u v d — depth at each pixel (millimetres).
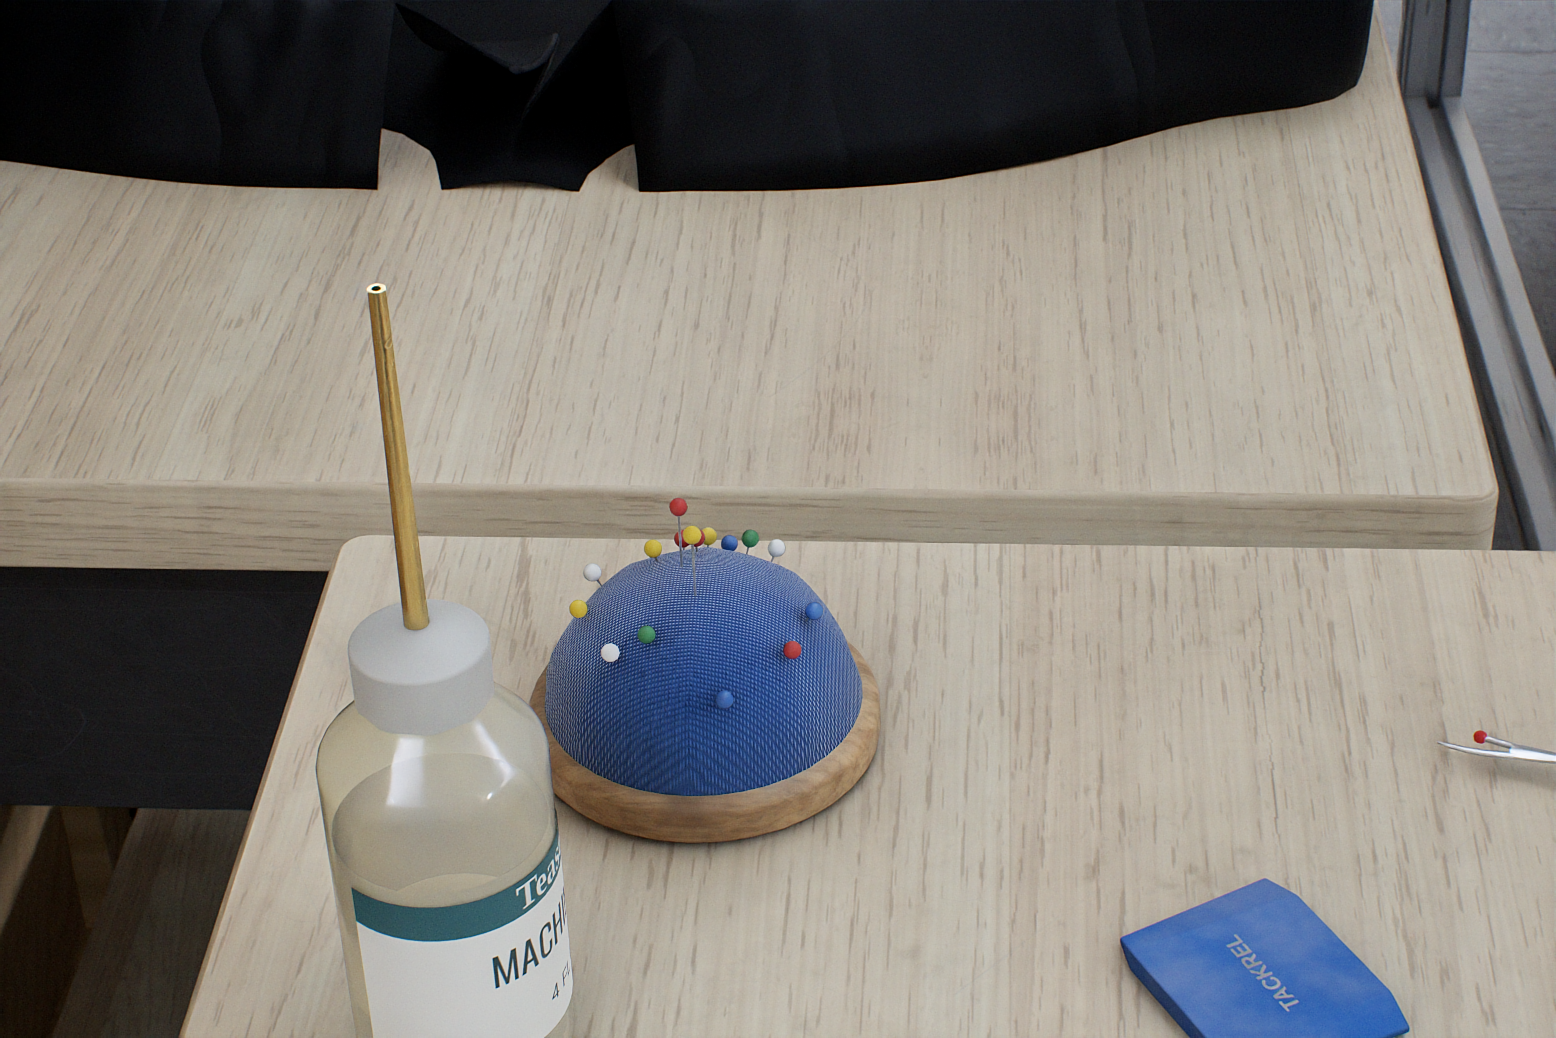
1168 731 672
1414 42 2143
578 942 620
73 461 817
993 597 717
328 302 886
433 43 977
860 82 934
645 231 916
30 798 934
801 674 644
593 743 645
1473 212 2033
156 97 951
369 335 869
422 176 951
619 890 633
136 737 917
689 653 638
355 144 943
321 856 645
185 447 821
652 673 639
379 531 811
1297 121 965
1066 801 653
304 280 897
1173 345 850
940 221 916
